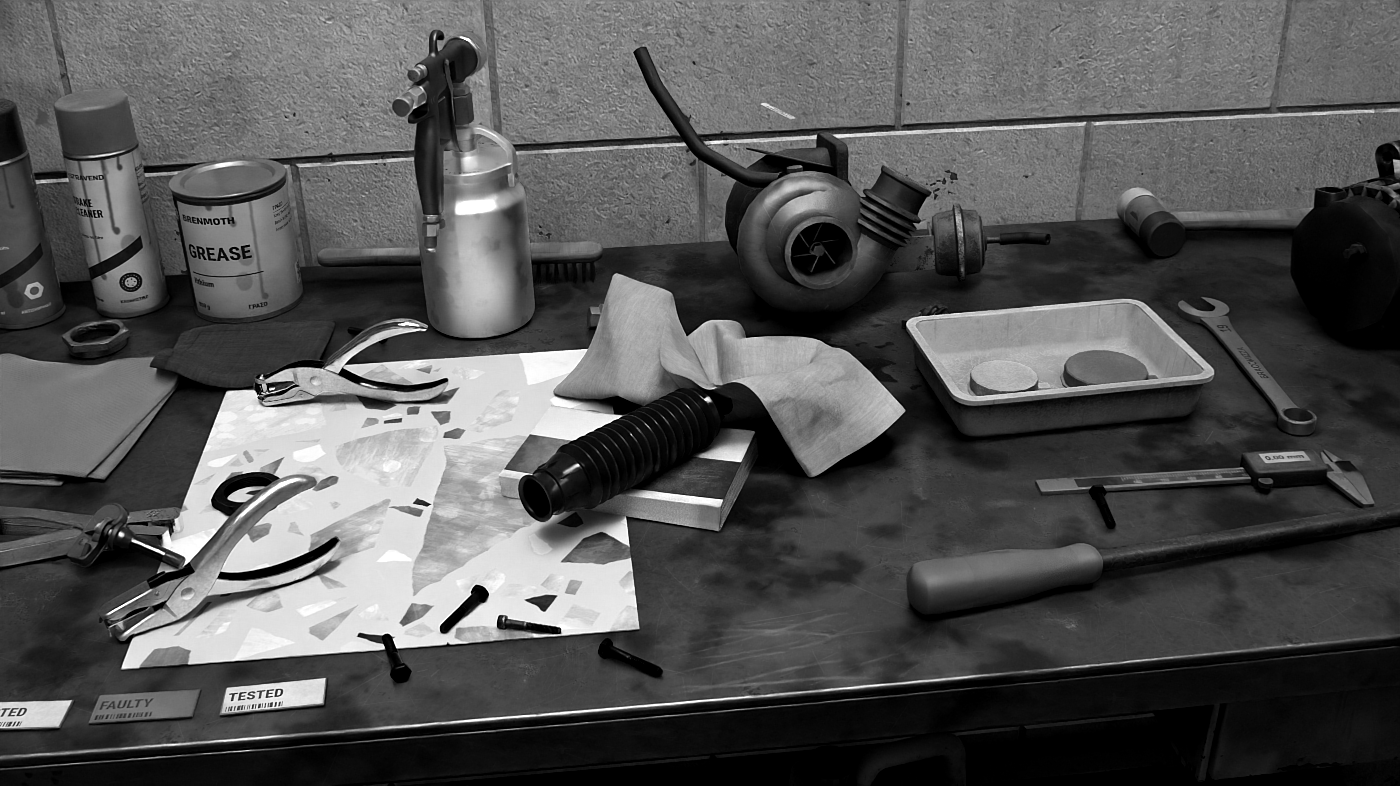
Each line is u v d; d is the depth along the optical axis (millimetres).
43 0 1297
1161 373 1163
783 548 968
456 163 1208
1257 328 1253
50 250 1303
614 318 1148
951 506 1010
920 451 1078
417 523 1001
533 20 1354
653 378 1122
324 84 1359
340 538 985
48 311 1307
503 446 1093
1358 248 1170
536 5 1348
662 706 830
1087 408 1090
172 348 1259
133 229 1286
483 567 952
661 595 924
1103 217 1515
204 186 1276
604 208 1449
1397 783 1964
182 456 1091
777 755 1810
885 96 1426
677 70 1391
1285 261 1384
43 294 1298
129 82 1338
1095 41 1424
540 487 968
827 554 961
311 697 837
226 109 1360
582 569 948
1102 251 1413
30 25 1303
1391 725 952
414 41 1350
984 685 851
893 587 926
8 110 1229
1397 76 1476
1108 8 1409
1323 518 960
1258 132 1489
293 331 1273
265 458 1083
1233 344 1210
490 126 1396
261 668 864
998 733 1834
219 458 1085
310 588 934
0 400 1152
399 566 955
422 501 1026
